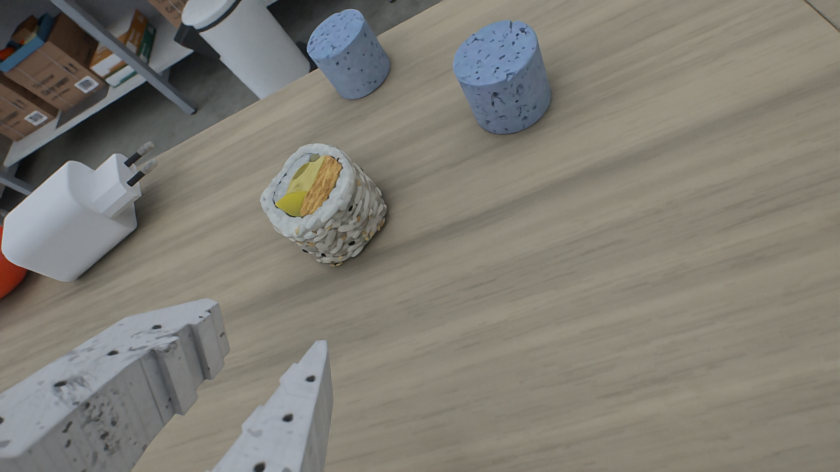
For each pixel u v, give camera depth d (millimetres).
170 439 179
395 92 213
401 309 161
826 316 110
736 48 151
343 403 154
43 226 226
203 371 107
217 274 210
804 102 134
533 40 153
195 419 178
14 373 244
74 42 2103
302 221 161
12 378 243
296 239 164
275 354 175
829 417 102
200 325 101
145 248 243
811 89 135
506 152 172
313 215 159
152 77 1972
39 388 80
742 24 154
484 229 161
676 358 119
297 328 176
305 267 189
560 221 150
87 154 2474
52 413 75
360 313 167
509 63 153
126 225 246
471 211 167
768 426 106
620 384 122
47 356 238
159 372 94
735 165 135
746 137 137
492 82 153
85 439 78
